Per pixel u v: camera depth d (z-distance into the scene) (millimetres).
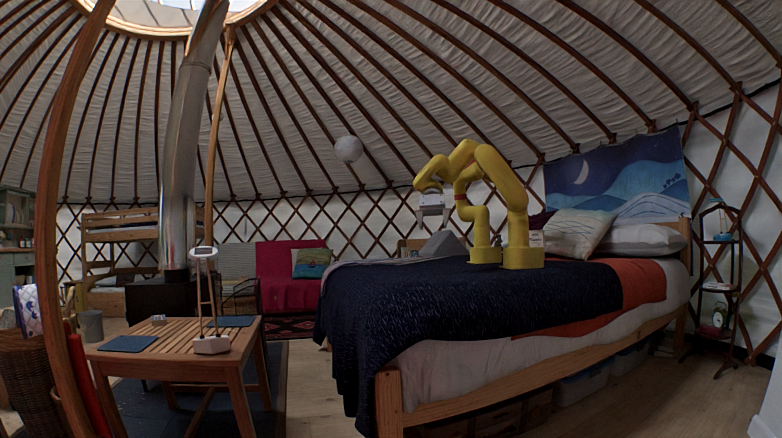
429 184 1147
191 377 638
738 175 963
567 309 833
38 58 722
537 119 2309
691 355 1214
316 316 2006
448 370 717
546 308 806
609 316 958
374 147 3466
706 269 1254
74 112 1560
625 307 992
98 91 1635
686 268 1347
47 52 768
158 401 1012
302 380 1522
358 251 4264
